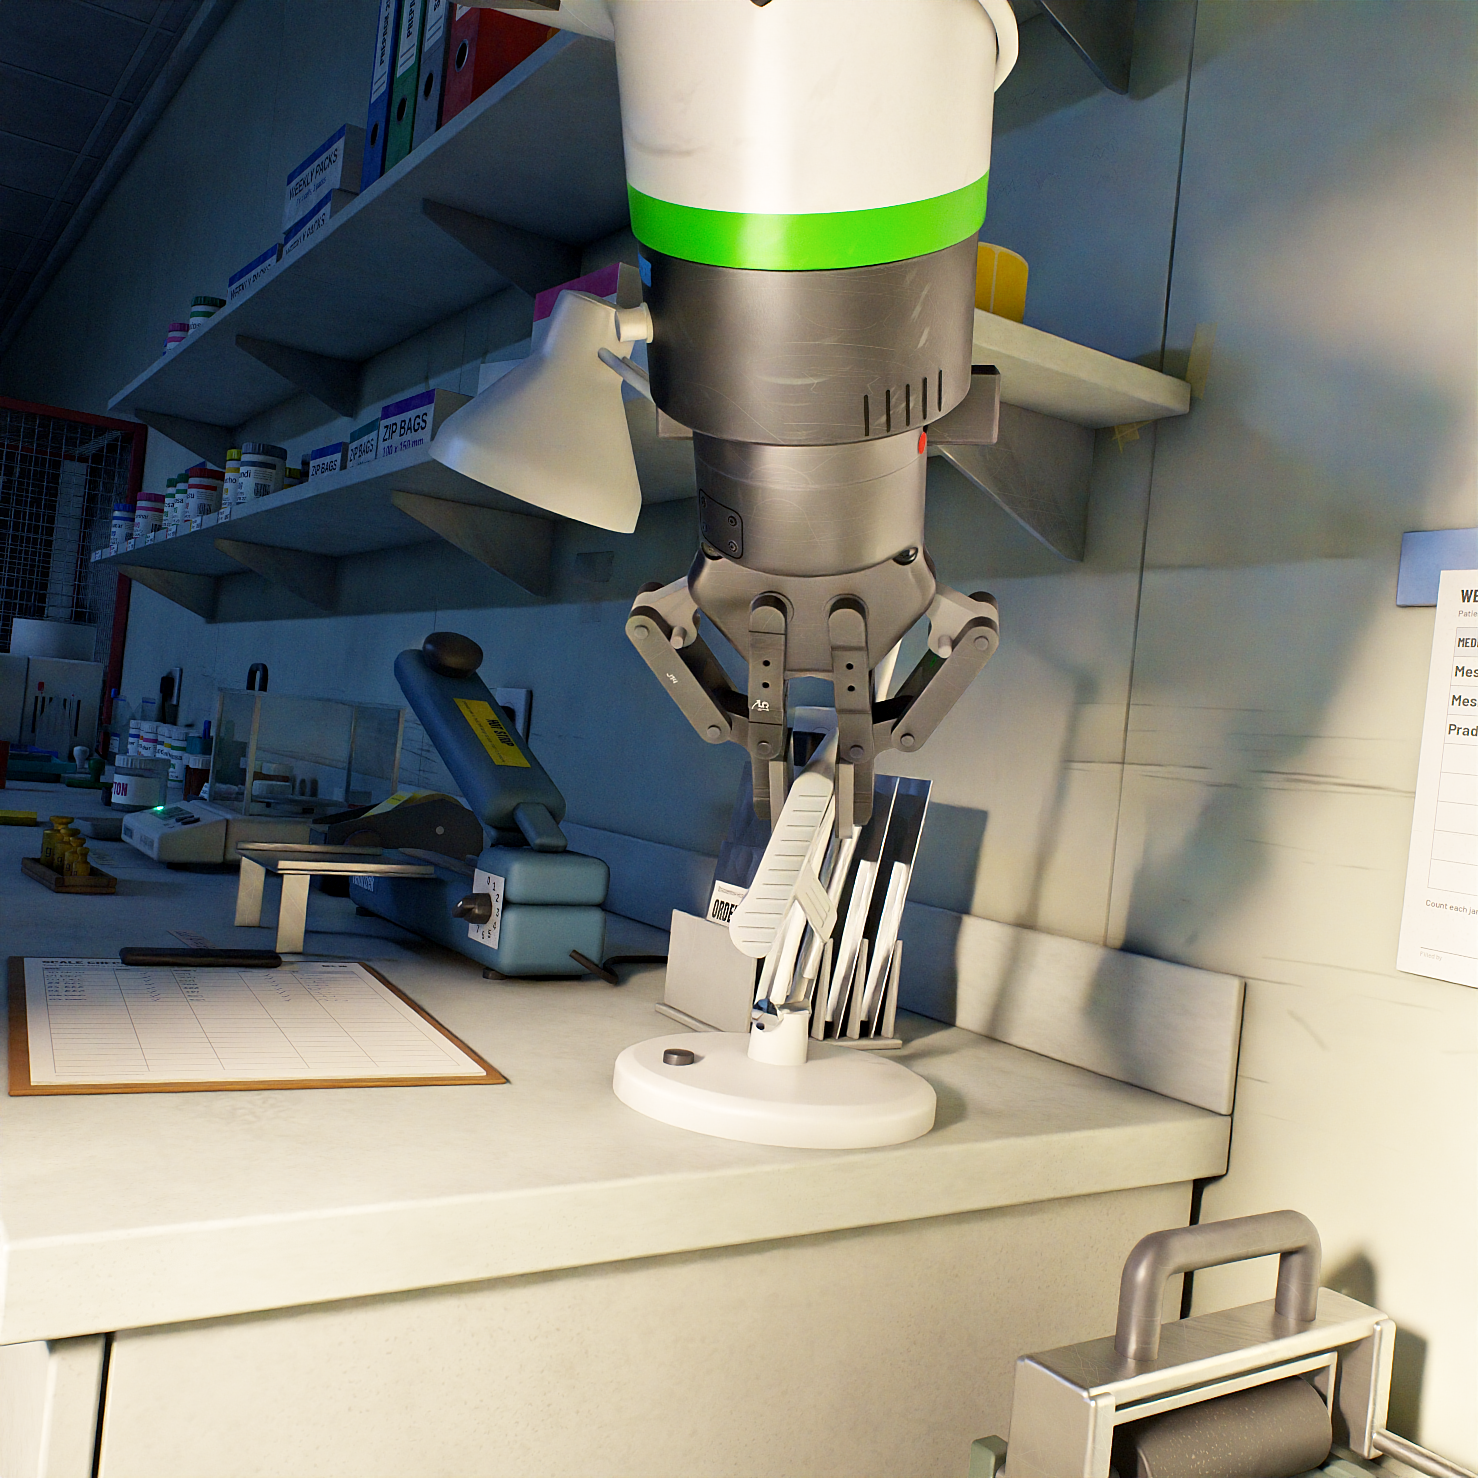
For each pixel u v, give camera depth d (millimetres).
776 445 400
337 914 1222
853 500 423
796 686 1206
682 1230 599
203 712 2976
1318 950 775
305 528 1944
